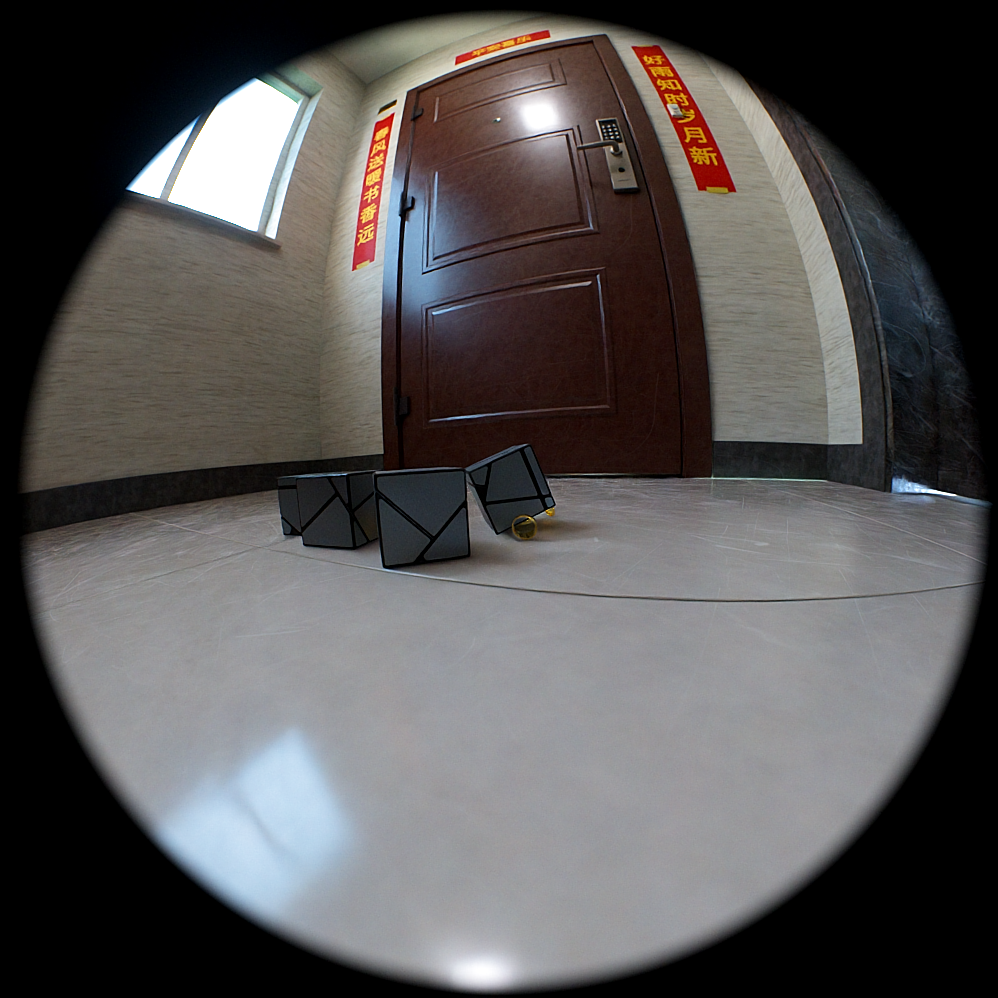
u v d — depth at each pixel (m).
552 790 0.055
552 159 0.787
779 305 0.650
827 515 0.278
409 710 0.081
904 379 0.345
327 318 1.213
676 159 0.649
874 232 0.291
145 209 0.398
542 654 0.109
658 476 0.851
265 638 0.113
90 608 0.099
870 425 0.450
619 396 0.866
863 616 0.089
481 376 0.998
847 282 0.412
